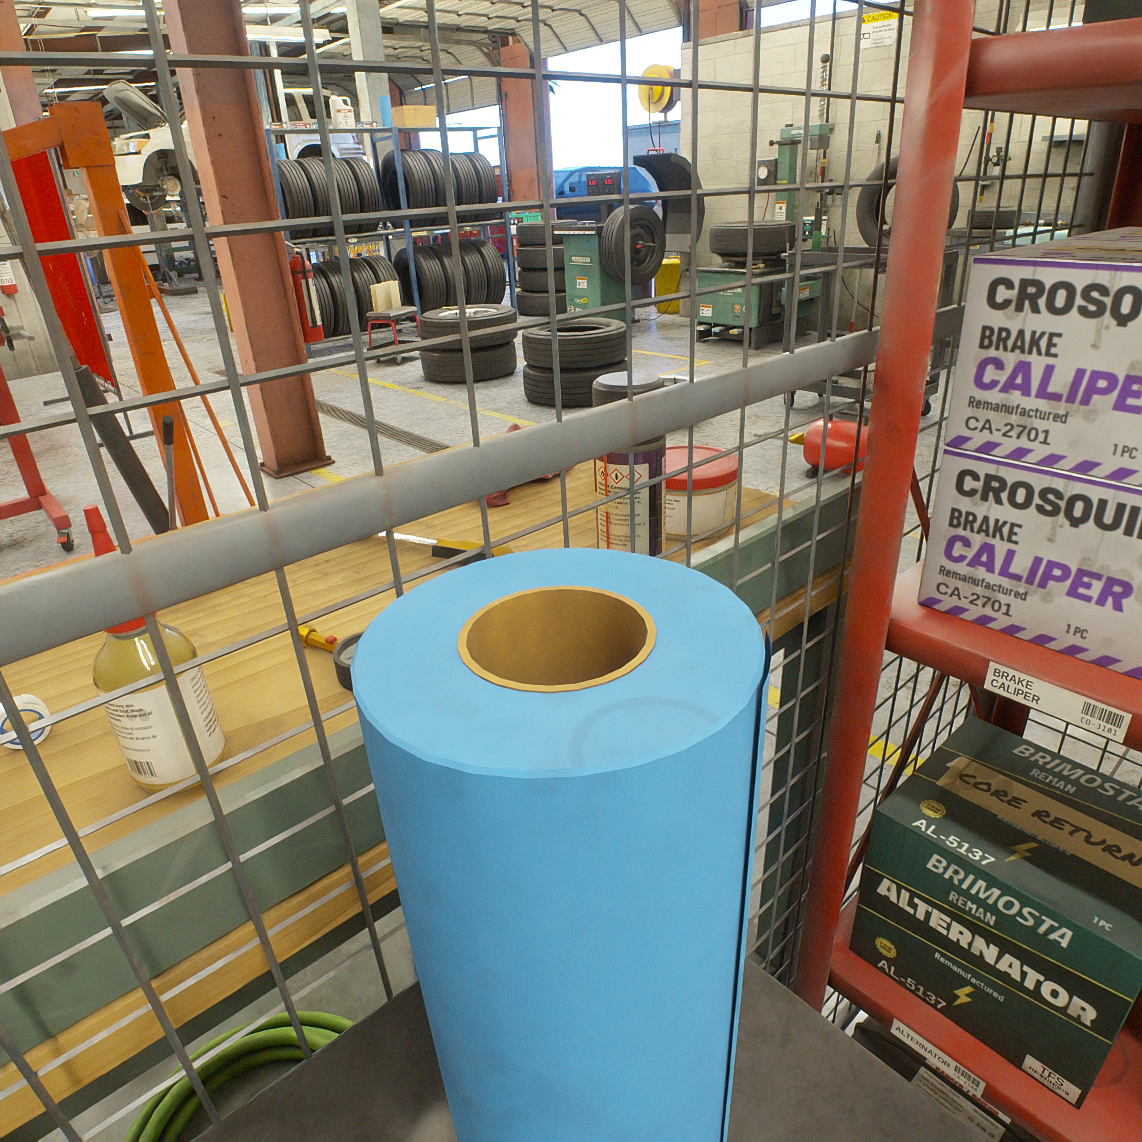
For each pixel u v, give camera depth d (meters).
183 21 3.001
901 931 0.724
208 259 0.252
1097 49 0.374
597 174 7.174
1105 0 0.402
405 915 0.189
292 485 3.755
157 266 17.118
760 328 6.051
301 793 0.408
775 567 0.567
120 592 0.265
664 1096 0.189
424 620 0.185
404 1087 0.337
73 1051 0.310
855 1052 0.339
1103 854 0.635
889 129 0.496
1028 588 0.531
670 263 7.665
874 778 1.735
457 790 0.141
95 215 2.130
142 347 2.284
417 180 6.841
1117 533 0.477
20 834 0.478
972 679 0.548
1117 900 0.593
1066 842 0.650
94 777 0.526
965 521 0.550
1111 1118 0.623
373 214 0.289
